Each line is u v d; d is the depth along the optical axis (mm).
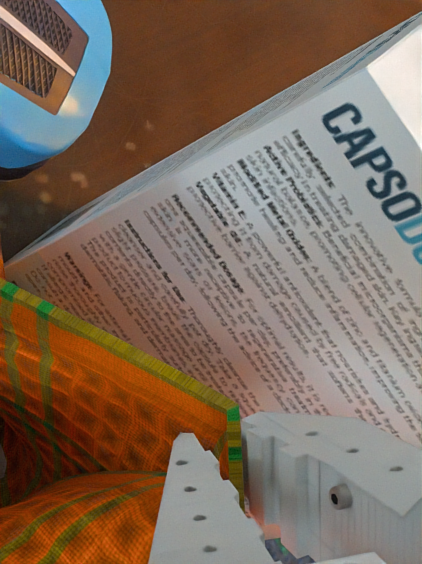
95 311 331
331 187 259
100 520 248
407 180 246
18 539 253
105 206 321
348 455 228
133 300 319
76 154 382
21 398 294
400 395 279
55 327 265
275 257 279
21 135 337
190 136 405
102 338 260
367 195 254
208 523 210
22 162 345
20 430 311
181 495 220
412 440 284
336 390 290
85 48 354
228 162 273
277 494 241
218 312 301
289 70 430
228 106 414
